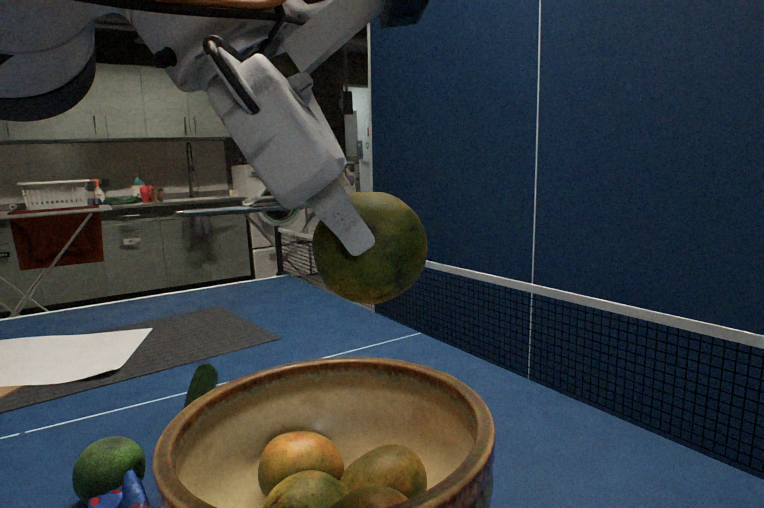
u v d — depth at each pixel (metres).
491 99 1.204
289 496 0.367
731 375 0.792
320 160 0.232
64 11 0.244
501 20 1.148
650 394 0.919
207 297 1.361
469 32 1.245
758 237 0.740
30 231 2.643
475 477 0.317
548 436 0.590
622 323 0.958
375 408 0.524
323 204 0.276
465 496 0.309
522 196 1.150
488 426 0.372
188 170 4.952
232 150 5.239
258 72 0.228
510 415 0.645
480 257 1.294
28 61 0.265
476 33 1.224
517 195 1.163
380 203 0.322
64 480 0.536
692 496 0.466
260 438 0.495
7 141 3.994
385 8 0.317
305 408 0.523
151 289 4.436
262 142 0.230
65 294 4.072
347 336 0.988
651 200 0.884
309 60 0.305
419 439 0.495
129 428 0.650
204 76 0.293
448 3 1.302
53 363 0.879
